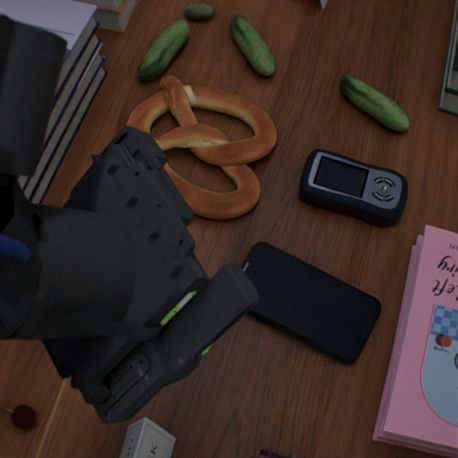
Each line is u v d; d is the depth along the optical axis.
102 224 0.314
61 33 0.754
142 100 0.860
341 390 0.706
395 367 0.687
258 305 0.731
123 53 0.894
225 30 0.913
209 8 0.906
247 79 0.877
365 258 0.771
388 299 0.750
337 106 0.861
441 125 0.852
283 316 0.726
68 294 0.285
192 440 0.682
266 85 0.873
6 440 0.675
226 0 0.938
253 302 0.317
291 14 0.928
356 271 0.764
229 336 0.731
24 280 0.263
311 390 0.706
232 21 0.890
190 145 0.805
